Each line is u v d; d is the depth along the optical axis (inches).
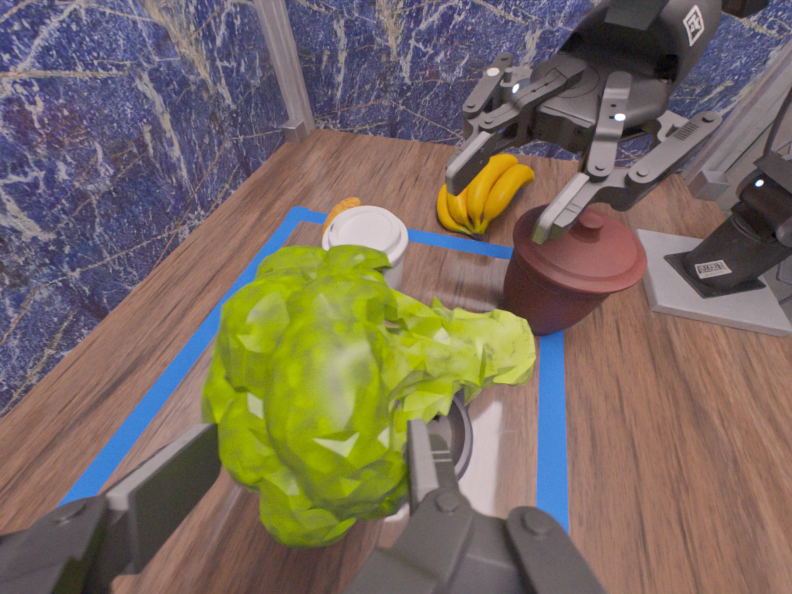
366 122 26.93
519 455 11.82
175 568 9.97
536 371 13.87
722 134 20.09
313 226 20.22
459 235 19.46
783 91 17.24
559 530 2.46
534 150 24.80
